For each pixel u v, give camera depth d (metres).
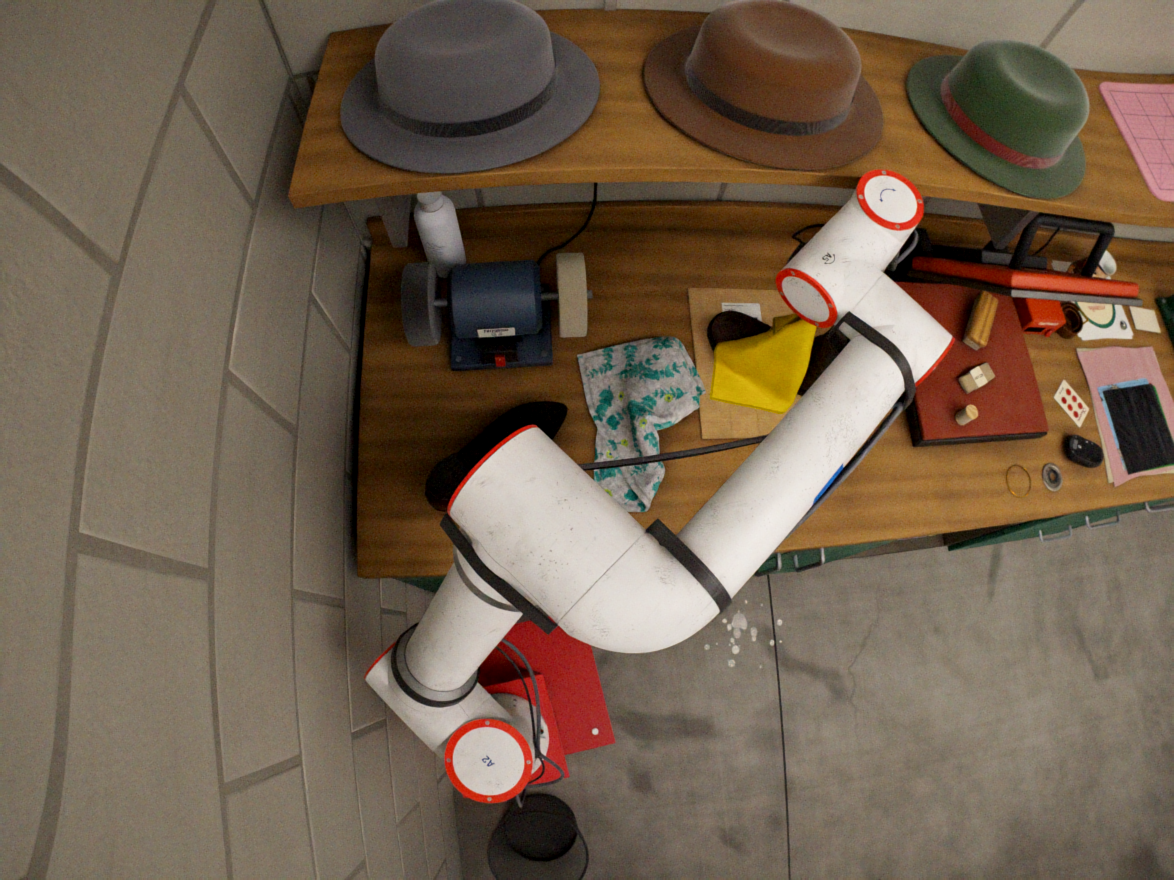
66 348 0.370
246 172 0.674
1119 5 0.702
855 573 1.979
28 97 0.328
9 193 0.316
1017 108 0.626
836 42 0.610
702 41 0.626
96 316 0.406
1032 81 0.648
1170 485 1.159
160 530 0.496
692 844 1.717
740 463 1.120
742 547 0.553
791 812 1.753
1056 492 1.138
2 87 0.314
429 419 1.115
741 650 1.896
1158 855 1.721
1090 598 1.982
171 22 0.468
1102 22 0.724
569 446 1.114
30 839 0.304
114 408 0.434
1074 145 0.726
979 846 1.717
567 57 0.695
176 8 0.474
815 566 1.232
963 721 1.846
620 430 1.116
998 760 1.806
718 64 0.619
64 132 0.355
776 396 1.141
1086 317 1.223
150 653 0.452
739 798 1.764
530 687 1.010
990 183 0.694
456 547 0.588
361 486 1.075
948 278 0.989
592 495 0.559
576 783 1.761
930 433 1.111
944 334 0.607
